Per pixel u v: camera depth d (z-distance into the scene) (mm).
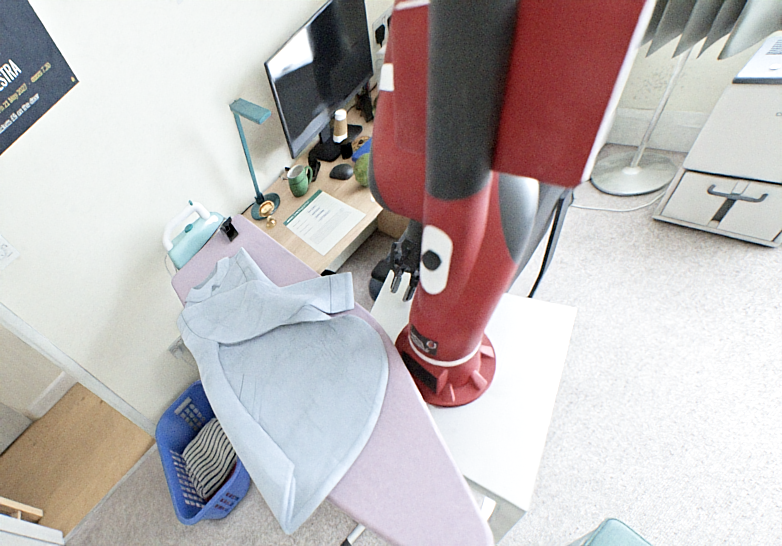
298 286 841
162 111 1140
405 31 389
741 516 862
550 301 1362
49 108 973
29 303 1181
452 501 466
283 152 1477
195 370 1783
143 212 1258
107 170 1129
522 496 519
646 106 1466
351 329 675
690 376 1048
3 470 2571
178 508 1363
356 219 1092
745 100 999
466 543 436
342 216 1137
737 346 1035
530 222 434
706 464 936
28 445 2595
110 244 1244
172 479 1475
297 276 875
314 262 1079
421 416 546
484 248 453
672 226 1300
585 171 315
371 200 1112
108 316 1369
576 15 260
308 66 1181
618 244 1357
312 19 1125
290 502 568
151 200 1254
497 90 321
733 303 1093
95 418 2377
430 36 322
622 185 1461
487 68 305
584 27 260
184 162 1259
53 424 2588
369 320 694
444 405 635
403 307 803
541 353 612
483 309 498
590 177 1564
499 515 585
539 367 602
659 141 1480
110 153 1111
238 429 660
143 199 1237
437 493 479
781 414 921
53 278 1188
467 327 524
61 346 1317
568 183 330
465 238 432
